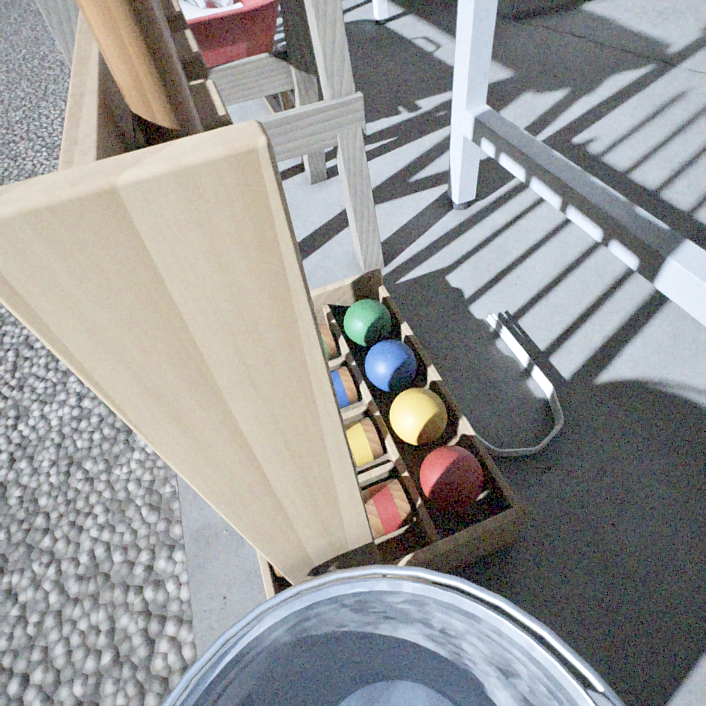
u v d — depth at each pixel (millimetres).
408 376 610
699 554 529
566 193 652
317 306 719
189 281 115
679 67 1339
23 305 103
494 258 887
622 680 464
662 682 460
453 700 445
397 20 1879
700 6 1625
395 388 616
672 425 632
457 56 784
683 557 528
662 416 642
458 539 452
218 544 589
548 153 702
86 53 179
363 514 284
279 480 210
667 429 629
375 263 888
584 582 521
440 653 369
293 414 175
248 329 134
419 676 447
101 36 134
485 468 534
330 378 167
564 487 592
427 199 1036
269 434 179
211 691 278
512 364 723
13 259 95
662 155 1057
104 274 105
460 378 717
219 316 126
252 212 107
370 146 1221
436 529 525
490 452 628
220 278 117
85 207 93
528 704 309
